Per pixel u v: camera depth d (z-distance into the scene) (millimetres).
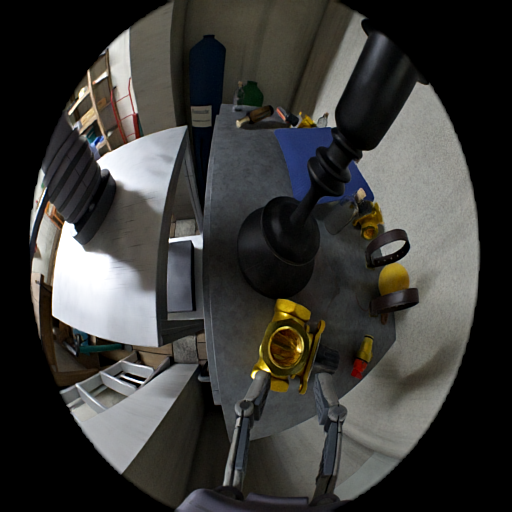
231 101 613
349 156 64
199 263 945
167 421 235
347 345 182
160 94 325
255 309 179
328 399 53
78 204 108
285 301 149
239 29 209
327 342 179
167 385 452
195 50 219
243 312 174
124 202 225
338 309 201
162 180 264
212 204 219
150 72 202
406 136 127
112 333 139
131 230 211
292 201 164
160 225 229
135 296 177
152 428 157
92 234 171
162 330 200
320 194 98
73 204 93
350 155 62
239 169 260
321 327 119
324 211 269
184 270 810
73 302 108
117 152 276
